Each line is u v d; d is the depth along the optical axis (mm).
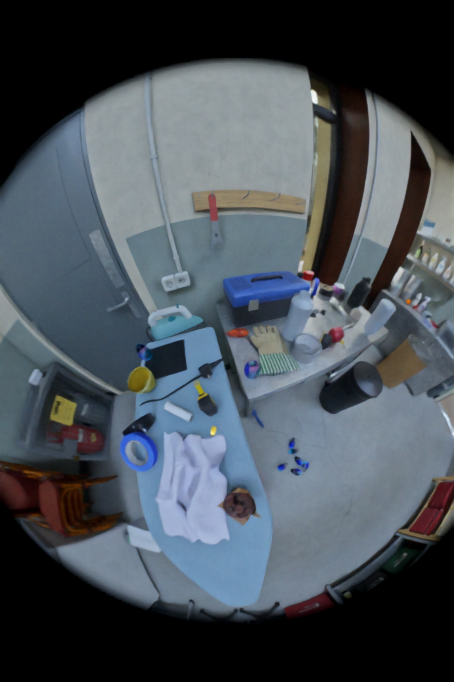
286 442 912
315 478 662
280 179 325
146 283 544
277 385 417
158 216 350
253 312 560
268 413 1102
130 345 819
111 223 285
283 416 1070
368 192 318
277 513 509
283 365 439
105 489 483
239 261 616
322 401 1083
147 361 501
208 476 236
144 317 709
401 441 595
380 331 551
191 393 413
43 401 335
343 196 466
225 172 282
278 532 384
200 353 524
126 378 1087
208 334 594
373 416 888
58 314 408
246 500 171
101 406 986
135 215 309
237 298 482
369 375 666
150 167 187
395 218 425
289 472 738
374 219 470
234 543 109
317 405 1094
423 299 804
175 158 191
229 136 154
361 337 530
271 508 547
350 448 757
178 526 135
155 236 406
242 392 1237
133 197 252
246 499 173
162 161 185
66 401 549
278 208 426
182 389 423
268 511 174
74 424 594
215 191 330
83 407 741
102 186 156
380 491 366
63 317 440
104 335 672
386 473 460
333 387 952
